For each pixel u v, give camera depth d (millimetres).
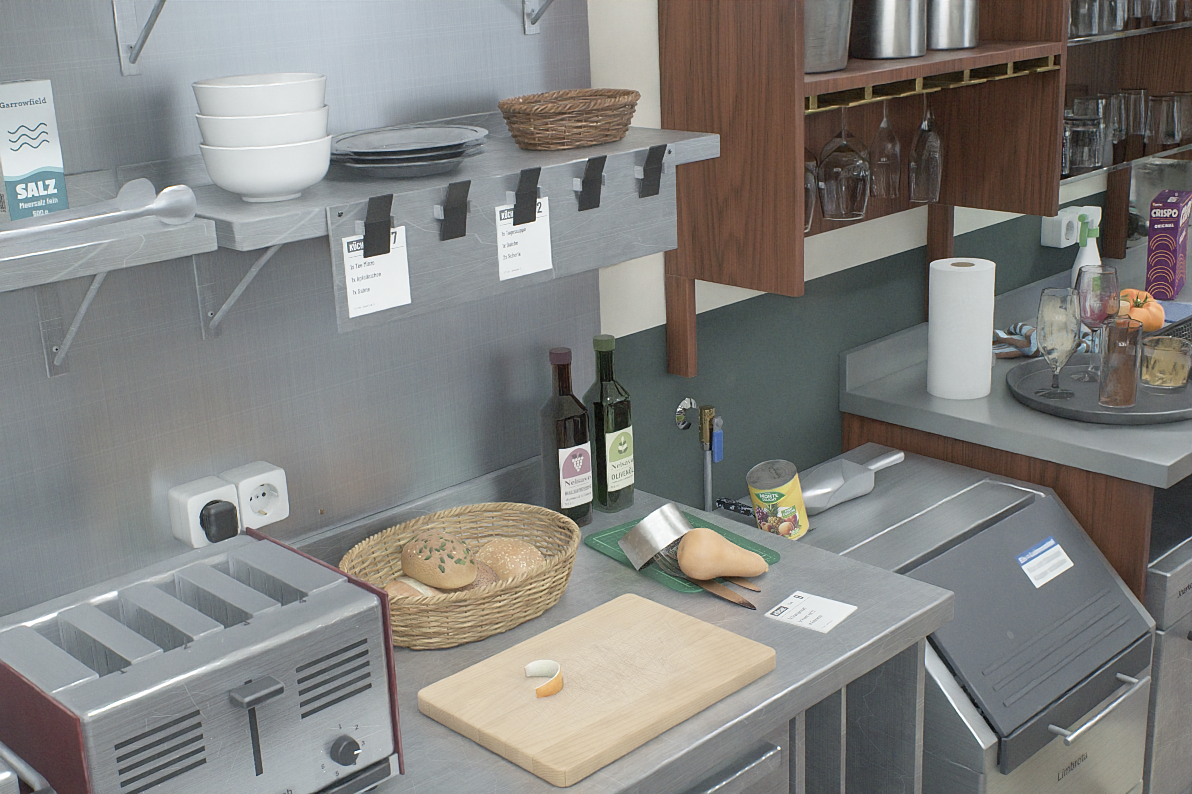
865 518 2292
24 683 1274
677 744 1529
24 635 1359
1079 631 2183
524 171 1662
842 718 1851
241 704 1291
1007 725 2004
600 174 1760
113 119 1601
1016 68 2475
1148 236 3156
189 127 1666
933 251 2764
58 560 1653
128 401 1676
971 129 2645
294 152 1516
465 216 1632
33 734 1289
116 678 1272
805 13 2096
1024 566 2210
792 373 2558
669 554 1976
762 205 2100
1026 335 2759
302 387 1840
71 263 1368
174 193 1440
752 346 2466
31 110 1461
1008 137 2596
